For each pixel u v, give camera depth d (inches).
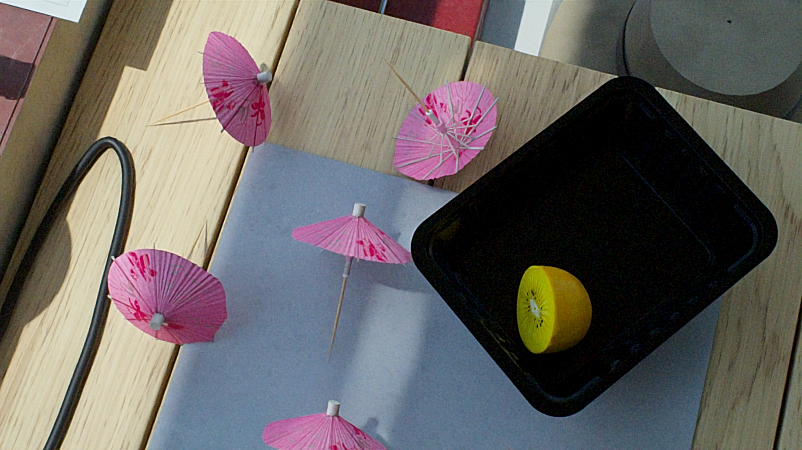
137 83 37.35
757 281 35.27
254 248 35.57
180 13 38.07
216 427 33.97
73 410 34.26
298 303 35.05
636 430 33.86
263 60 37.55
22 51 34.69
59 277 35.46
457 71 37.39
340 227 33.46
